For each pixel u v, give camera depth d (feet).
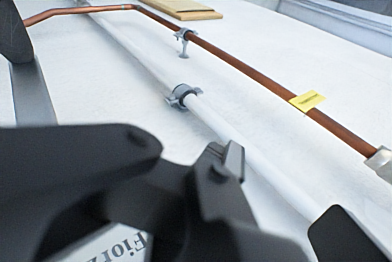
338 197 0.707
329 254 0.225
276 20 2.701
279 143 0.885
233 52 1.566
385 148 0.623
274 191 0.701
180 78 1.172
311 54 1.840
